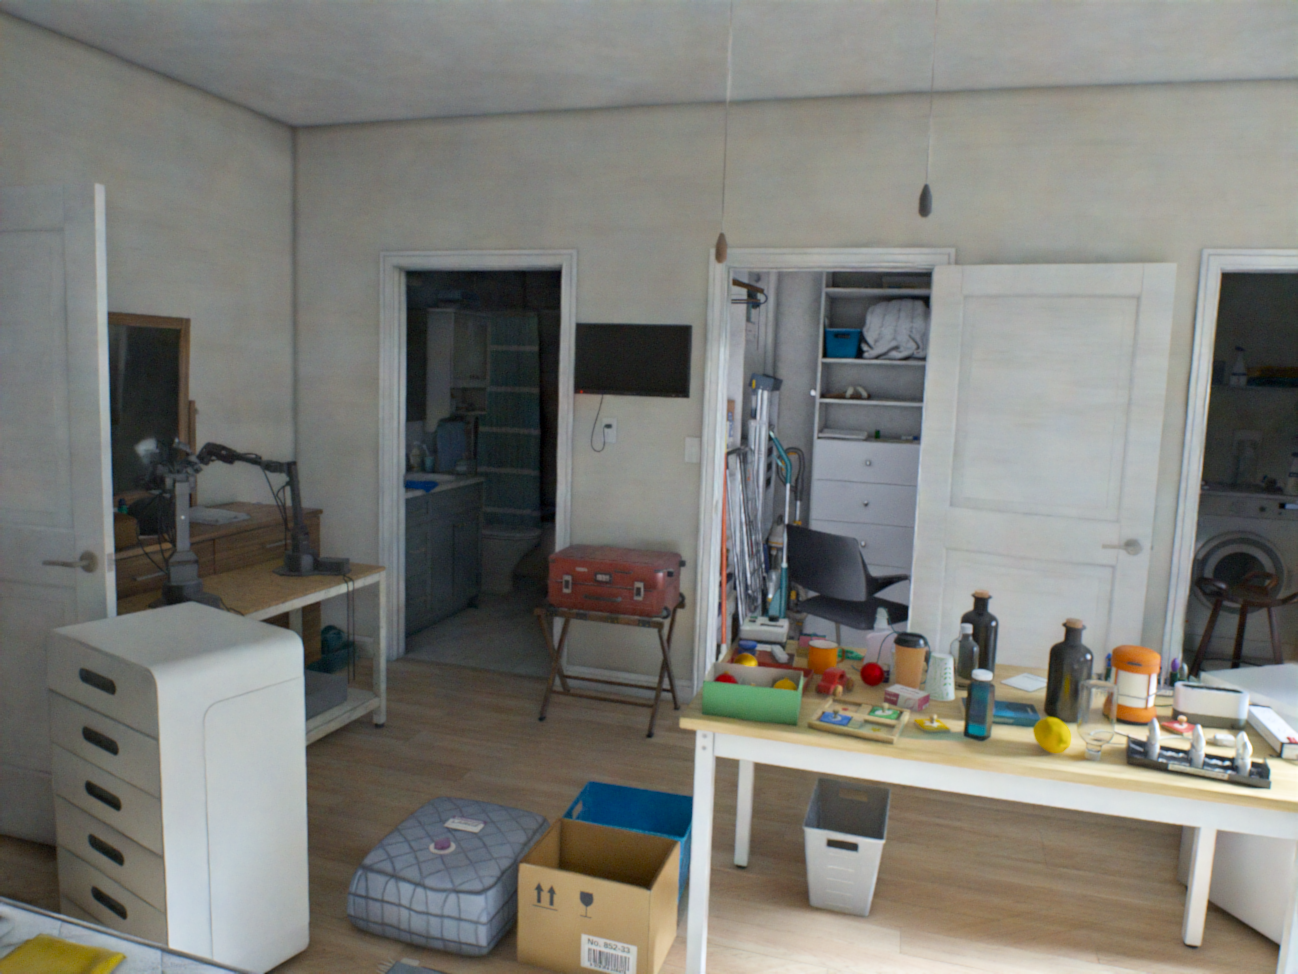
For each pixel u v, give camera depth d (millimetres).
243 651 2130
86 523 2651
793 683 2235
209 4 3040
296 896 2295
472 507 5688
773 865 2901
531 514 6722
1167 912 2680
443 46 3405
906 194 3815
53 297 2605
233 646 2131
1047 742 1985
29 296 2623
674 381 4084
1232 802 1827
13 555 2733
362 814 3137
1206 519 5284
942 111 3741
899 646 2389
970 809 3322
